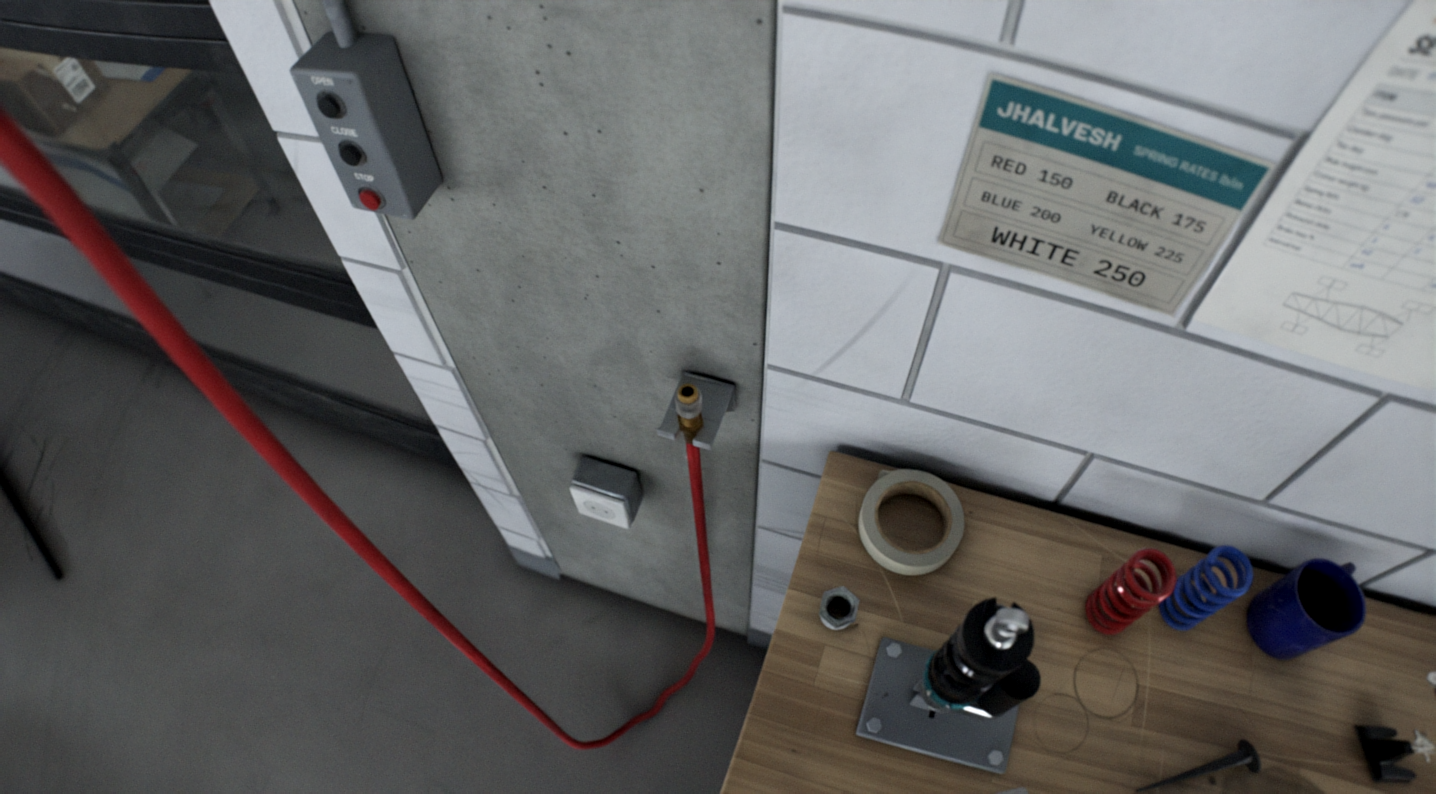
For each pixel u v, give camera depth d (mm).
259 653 1673
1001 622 495
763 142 586
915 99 501
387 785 1513
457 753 1550
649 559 1458
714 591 1483
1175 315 559
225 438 1997
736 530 1206
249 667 1654
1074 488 797
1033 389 695
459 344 1024
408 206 707
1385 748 625
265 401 2055
